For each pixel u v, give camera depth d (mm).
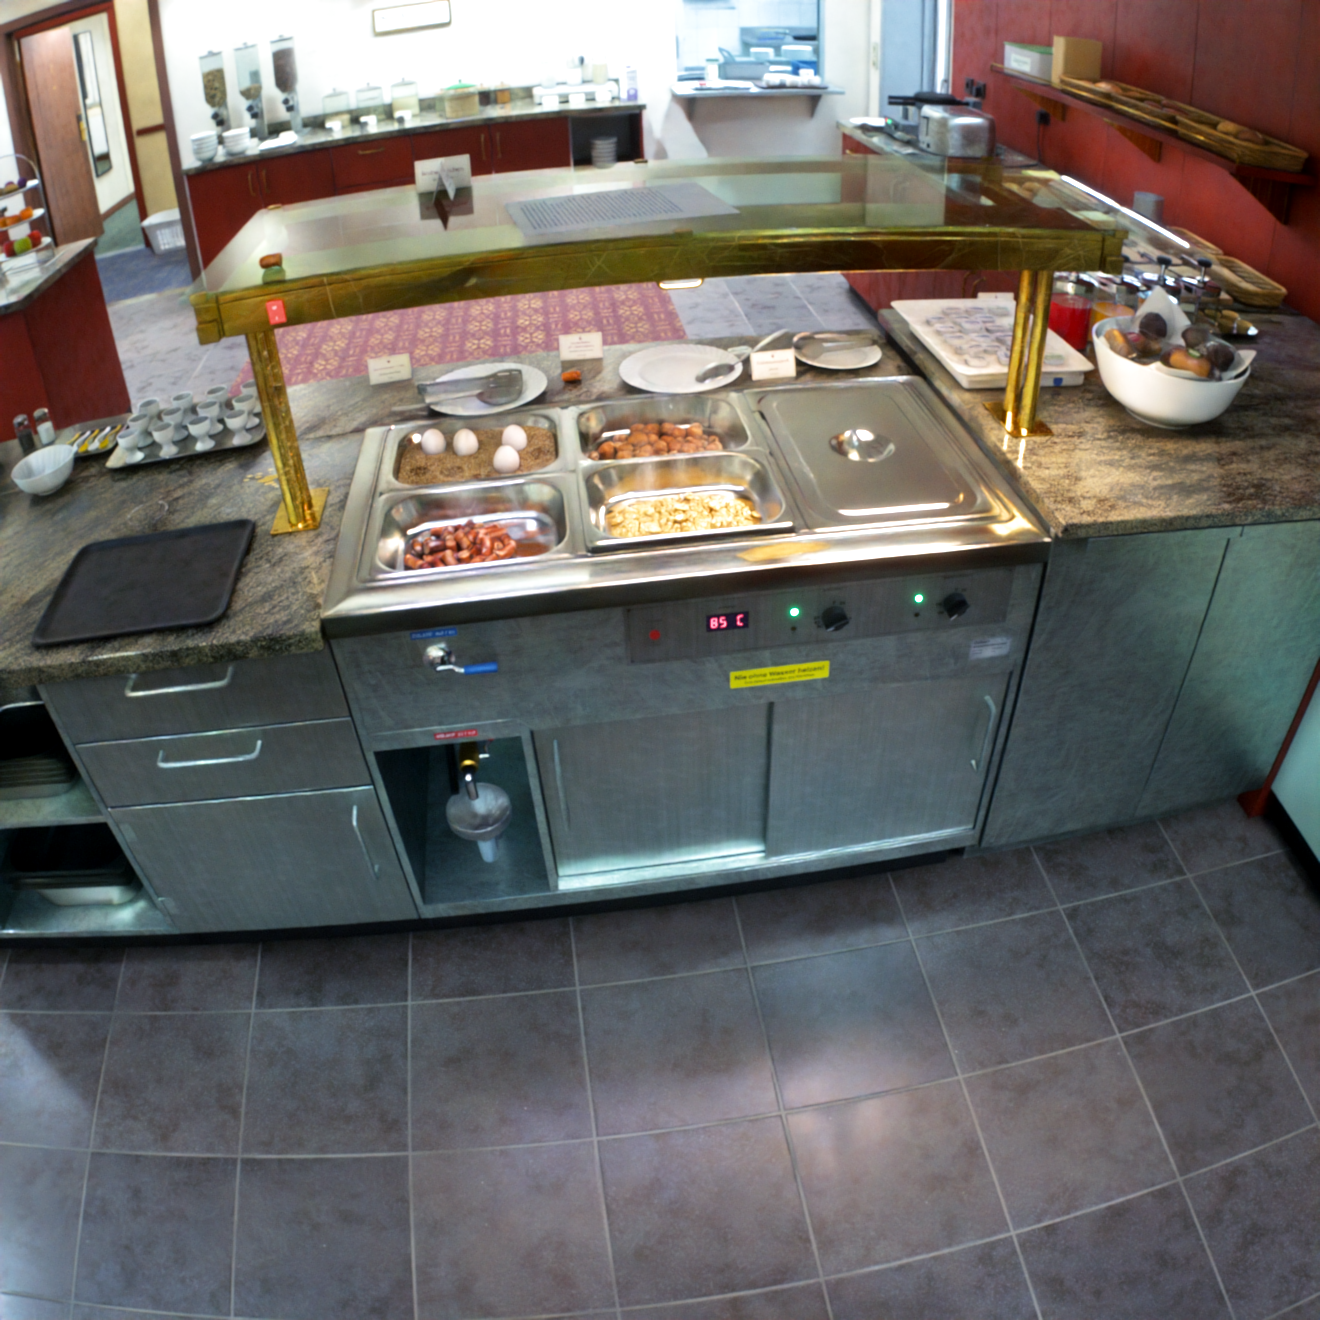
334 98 5129
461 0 4903
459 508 1721
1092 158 3337
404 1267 1436
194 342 4864
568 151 5025
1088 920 1977
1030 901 2029
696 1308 1391
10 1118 1572
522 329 4617
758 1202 1544
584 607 1486
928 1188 1544
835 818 1895
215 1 4589
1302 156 2147
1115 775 1956
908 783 1867
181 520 1689
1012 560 1551
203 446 1897
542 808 1753
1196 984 1822
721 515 1667
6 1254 1333
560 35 5134
